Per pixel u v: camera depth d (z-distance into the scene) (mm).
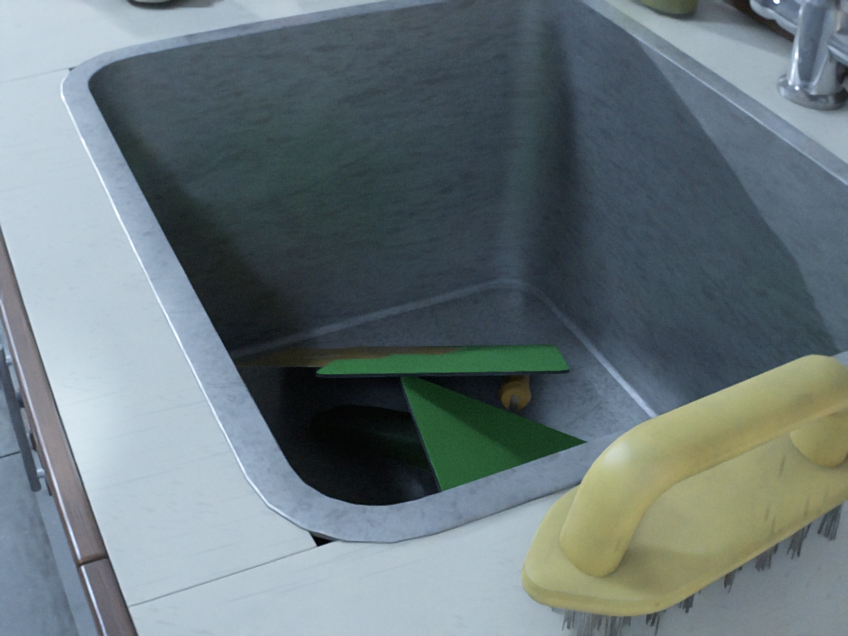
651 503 387
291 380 985
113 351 549
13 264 605
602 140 938
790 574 448
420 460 879
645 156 888
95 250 616
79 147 707
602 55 906
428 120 962
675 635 424
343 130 931
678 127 840
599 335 1017
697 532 418
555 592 397
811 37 754
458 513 469
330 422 904
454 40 928
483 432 812
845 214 701
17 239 624
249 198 928
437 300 1078
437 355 917
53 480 481
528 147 1017
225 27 857
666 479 383
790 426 406
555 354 902
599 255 985
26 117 740
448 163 997
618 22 879
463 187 1020
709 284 852
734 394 407
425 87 942
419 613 431
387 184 981
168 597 433
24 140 714
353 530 461
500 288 1098
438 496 477
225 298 973
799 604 435
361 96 920
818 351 756
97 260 609
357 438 893
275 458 492
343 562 450
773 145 748
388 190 986
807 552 457
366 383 985
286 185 937
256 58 859
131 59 813
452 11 911
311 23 862
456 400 826
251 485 480
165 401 521
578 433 942
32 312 571
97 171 680
